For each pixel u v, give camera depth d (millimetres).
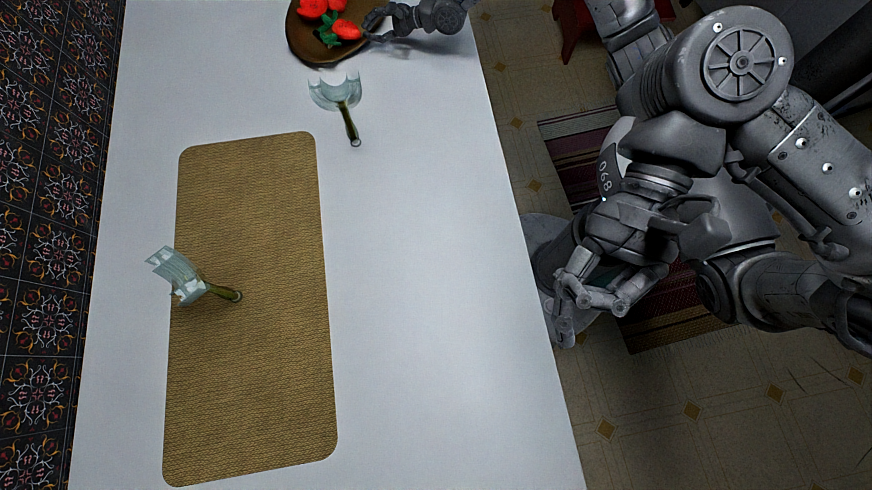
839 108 1420
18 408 495
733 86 197
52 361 548
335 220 671
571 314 249
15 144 544
